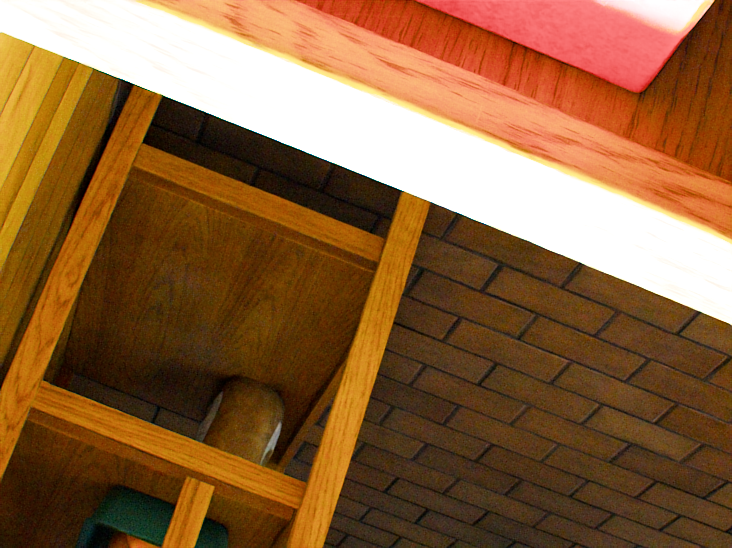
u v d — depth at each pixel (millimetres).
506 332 2724
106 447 2131
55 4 636
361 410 2233
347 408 2228
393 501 3464
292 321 2550
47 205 1933
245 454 2703
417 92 636
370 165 673
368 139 658
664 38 647
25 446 2206
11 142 1412
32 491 2356
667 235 656
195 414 2959
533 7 653
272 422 2753
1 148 1365
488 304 2663
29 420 2119
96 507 2333
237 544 2295
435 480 3312
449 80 643
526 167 644
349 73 631
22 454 2236
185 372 2818
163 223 2402
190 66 648
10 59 1225
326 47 633
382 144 658
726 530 3146
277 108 657
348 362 2259
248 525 2218
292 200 2558
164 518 2206
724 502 3043
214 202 2334
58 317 2168
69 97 1720
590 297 2558
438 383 2946
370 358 2271
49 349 2145
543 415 2941
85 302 2697
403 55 642
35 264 2066
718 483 2983
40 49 1363
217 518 2228
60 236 2275
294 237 2345
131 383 2923
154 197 2346
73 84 1709
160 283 2565
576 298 2572
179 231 2409
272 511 2156
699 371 2658
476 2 660
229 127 2433
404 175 672
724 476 2952
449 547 3601
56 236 2212
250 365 2724
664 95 690
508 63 674
